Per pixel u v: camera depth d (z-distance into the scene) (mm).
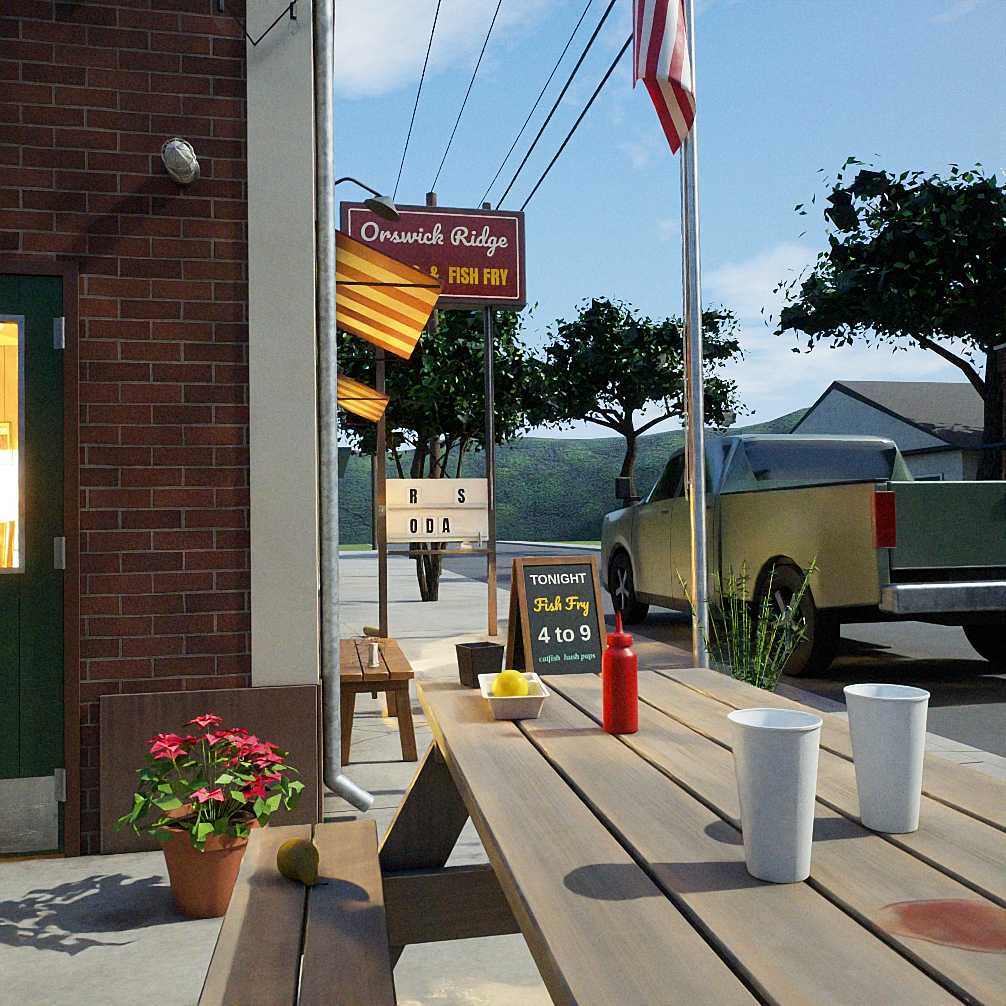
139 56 3180
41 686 3057
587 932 794
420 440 14209
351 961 1403
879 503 5340
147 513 3142
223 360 3208
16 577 3051
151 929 2487
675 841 1018
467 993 2119
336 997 1296
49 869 2944
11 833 3024
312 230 3278
